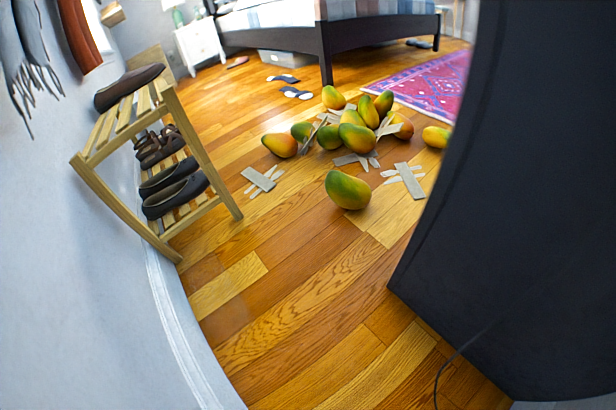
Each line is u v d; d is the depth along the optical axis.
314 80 1.306
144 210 0.517
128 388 0.154
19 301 0.067
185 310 0.466
